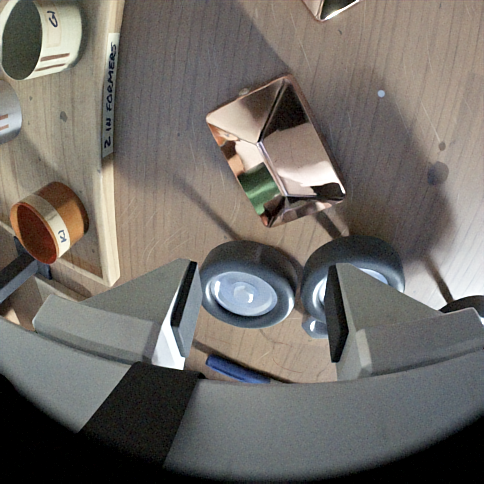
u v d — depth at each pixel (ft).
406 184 0.643
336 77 0.624
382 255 0.540
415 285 0.687
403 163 0.635
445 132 0.609
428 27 0.576
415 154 0.628
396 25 0.586
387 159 0.639
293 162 0.588
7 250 0.943
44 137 0.748
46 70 0.589
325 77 0.628
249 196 0.645
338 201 0.620
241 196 0.704
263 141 0.573
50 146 0.750
